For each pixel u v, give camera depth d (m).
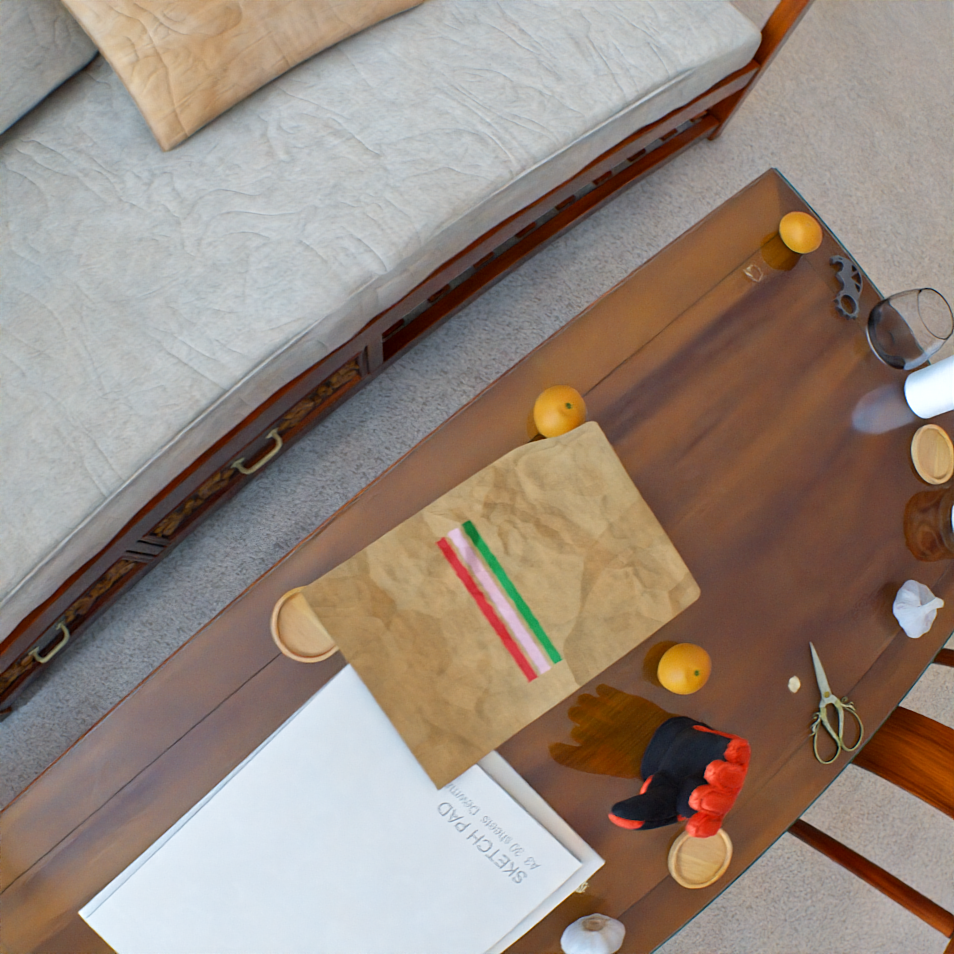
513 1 0.882
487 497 0.717
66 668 1.242
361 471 1.274
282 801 0.681
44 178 0.854
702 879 0.698
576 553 0.717
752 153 1.334
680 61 0.898
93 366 0.841
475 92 0.873
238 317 0.853
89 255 0.849
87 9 0.649
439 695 0.698
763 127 1.340
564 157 0.899
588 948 0.649
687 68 0.905
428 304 1.293
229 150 0.870
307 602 0.692
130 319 0.848
